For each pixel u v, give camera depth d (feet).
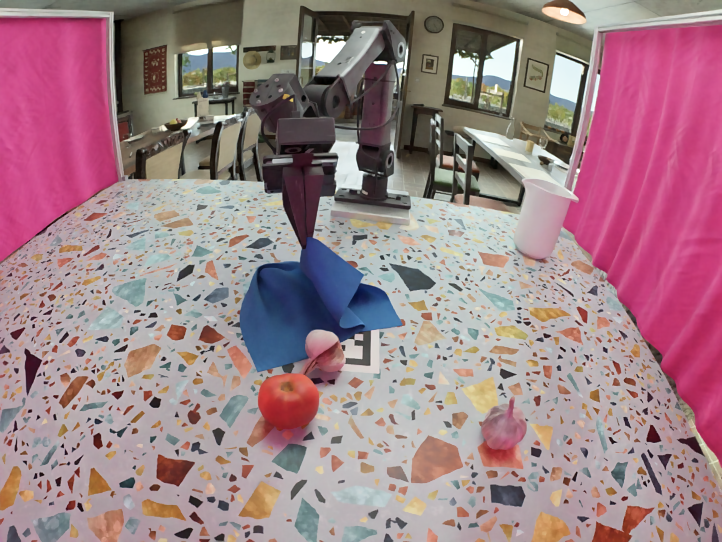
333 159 1.412
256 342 1.395
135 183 3.057
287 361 1.327
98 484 0.703
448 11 12.643
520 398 1.214
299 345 1.410
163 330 1.382
